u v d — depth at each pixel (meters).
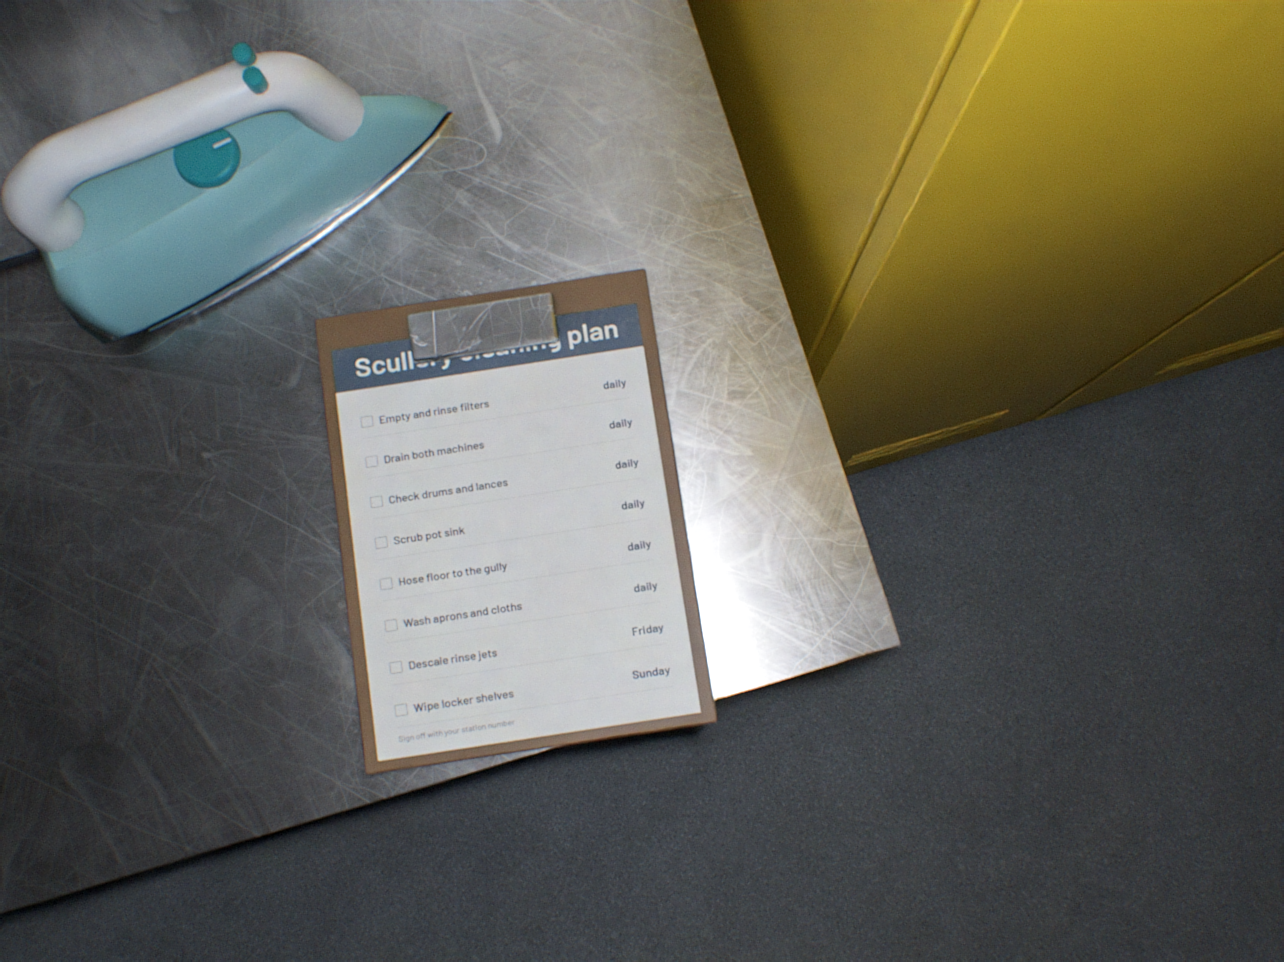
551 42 0.793
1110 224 0.688
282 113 0.710
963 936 1.563
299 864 1.605
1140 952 1.553
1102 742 1.594
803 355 0.755
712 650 0.729
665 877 1.587
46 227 0.675
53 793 0.729
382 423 0.753
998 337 0.926
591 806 1.604
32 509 0.757
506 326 0.750
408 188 0.781
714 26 0.877
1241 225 0.791
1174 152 0.588
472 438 0.749
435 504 0.743
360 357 0.760
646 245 0.770
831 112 0.633
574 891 1.588
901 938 1.565
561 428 0.748
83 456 0.761
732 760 1.607
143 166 0.708
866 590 0.732
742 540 0.739
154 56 0.801
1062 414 1.663
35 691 0.739
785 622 0.730
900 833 1.585
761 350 0.757
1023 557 1.635
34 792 0.730
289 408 0.761
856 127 0.595
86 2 0.809
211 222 0.713
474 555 0.738
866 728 1.608
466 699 0.725
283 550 0.747
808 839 1.588
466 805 1.610
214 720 0.733
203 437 0.760
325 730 0.730
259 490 0.754
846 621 0.729
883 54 0.522
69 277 0.703
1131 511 1.640
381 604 0.735
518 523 0.740
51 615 0.746
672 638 0.726
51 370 0.770
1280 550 1.625
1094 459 1.652
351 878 1.600
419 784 0.723
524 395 0.752
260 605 0.743
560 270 0.769
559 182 0.778
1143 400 1.663
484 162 0.782
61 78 0.801
